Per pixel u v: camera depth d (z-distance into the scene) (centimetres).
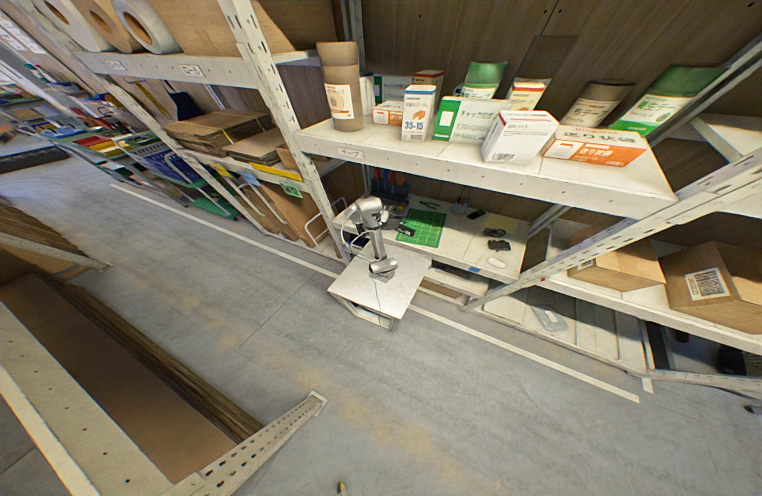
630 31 55.6
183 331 158.2
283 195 140.6
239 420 114.5
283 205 144.5
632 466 106.5
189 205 269.4
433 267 139.4
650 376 121.7
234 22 47.8
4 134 447.1
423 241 108.9
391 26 74.8
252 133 123.1
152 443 93.1
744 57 47.3
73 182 315.9
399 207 125.2
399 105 73.7
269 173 104.0
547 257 91.9
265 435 73.8
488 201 124.1
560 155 54.0
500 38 66.3
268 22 58.1
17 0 72.3
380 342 149.9
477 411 122.6
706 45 52.8
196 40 60.2
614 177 48.3
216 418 104.5
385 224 100.7
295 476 106.4
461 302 156.4
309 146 73.6
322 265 198.5
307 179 93.2
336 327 157.9
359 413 123.0
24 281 154.8
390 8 70.9
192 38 60.2
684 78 45.1
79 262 183.5
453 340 149.9
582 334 139.0
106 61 80.1
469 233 112.7
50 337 126.1
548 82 59.8
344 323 159.9
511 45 66.6
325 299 174.1
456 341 149.4
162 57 66.4
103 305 171.2
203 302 174.4
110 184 309.7
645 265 72.0
